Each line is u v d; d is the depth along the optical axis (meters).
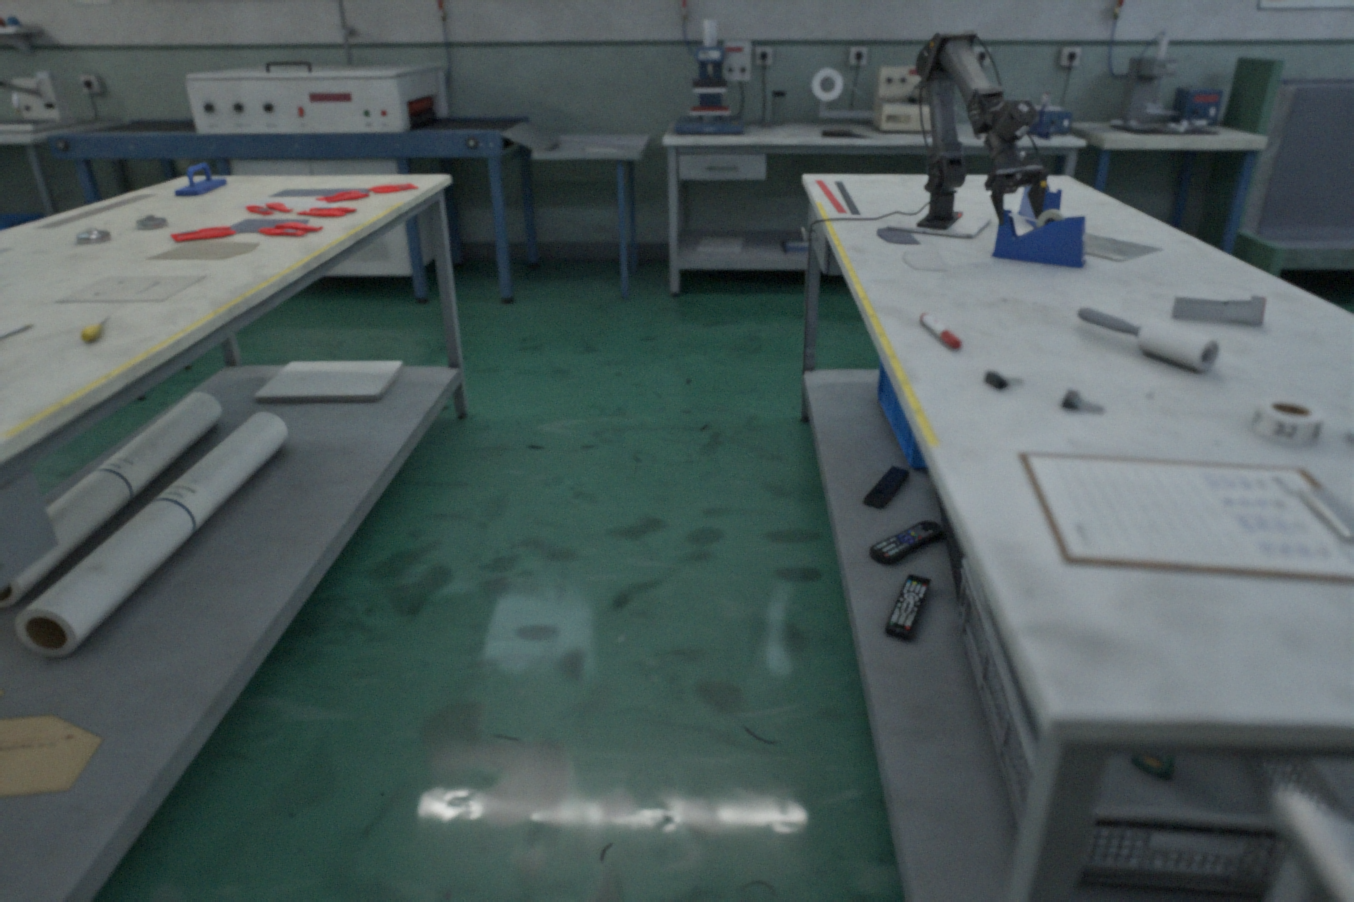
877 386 2.910
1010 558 0.845
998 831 1.329
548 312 4.289
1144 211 4.941
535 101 4.810
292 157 4.134
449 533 2.476
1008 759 1.400
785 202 4.994
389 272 4.395
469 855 1.526
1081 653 0.719
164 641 1.743
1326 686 0.682
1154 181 4.871
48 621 1.733
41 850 1.310
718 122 4.364
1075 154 4.144
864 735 1.776
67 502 2.034
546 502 2.630
